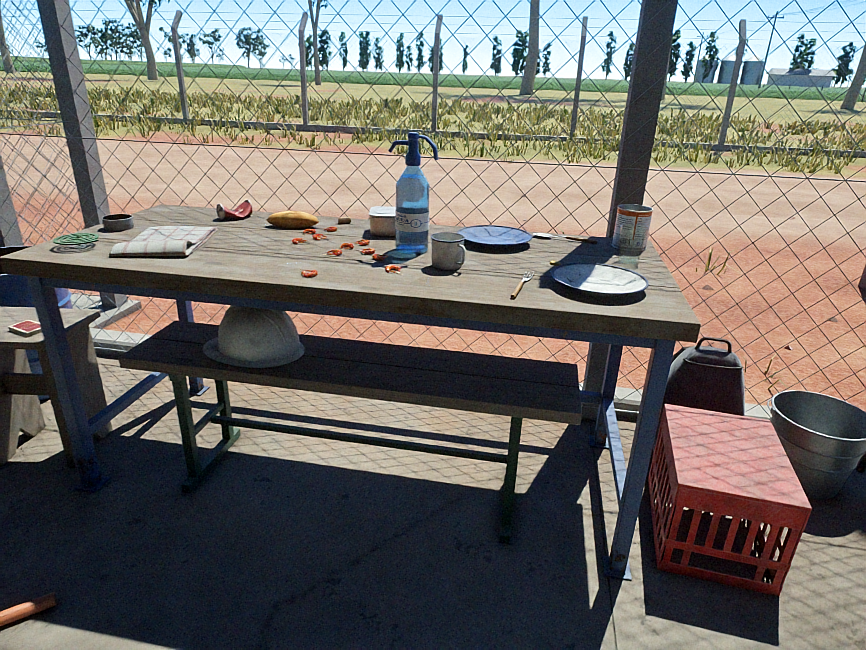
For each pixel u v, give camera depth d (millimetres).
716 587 1505
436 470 1914
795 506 1377
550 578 1516
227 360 1628
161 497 1756
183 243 1507
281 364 1629
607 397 1992
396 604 1428
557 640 1350
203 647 1307
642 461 1388
